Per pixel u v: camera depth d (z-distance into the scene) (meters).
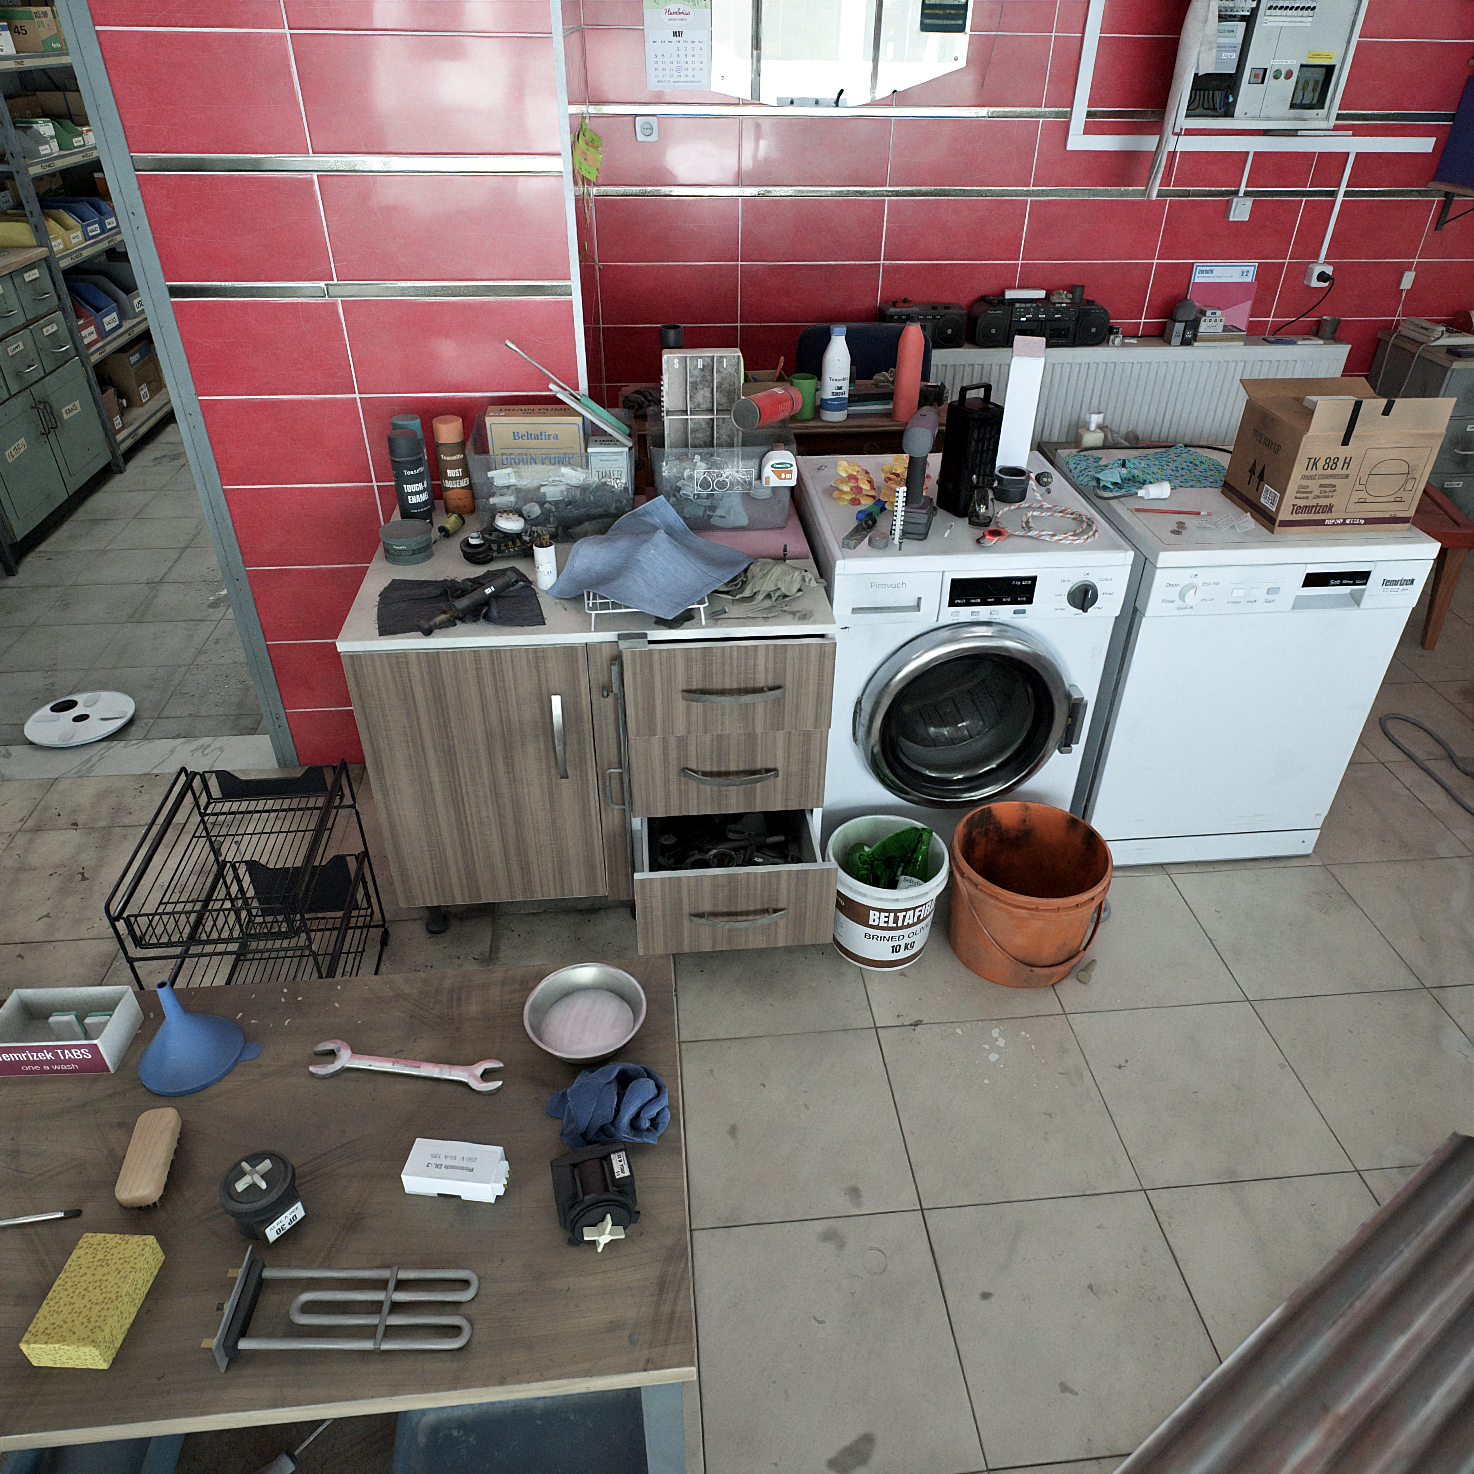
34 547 4.020
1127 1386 1.608
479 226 2.189
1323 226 3.806
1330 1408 1.578
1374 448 2.083
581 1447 1.275
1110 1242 1.797
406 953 2.322
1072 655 2.225
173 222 2.128
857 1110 2.006
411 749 2.026
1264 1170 1.914
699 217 3.581
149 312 2.211
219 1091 1.074
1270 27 3.353
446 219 2.176
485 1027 1.146
